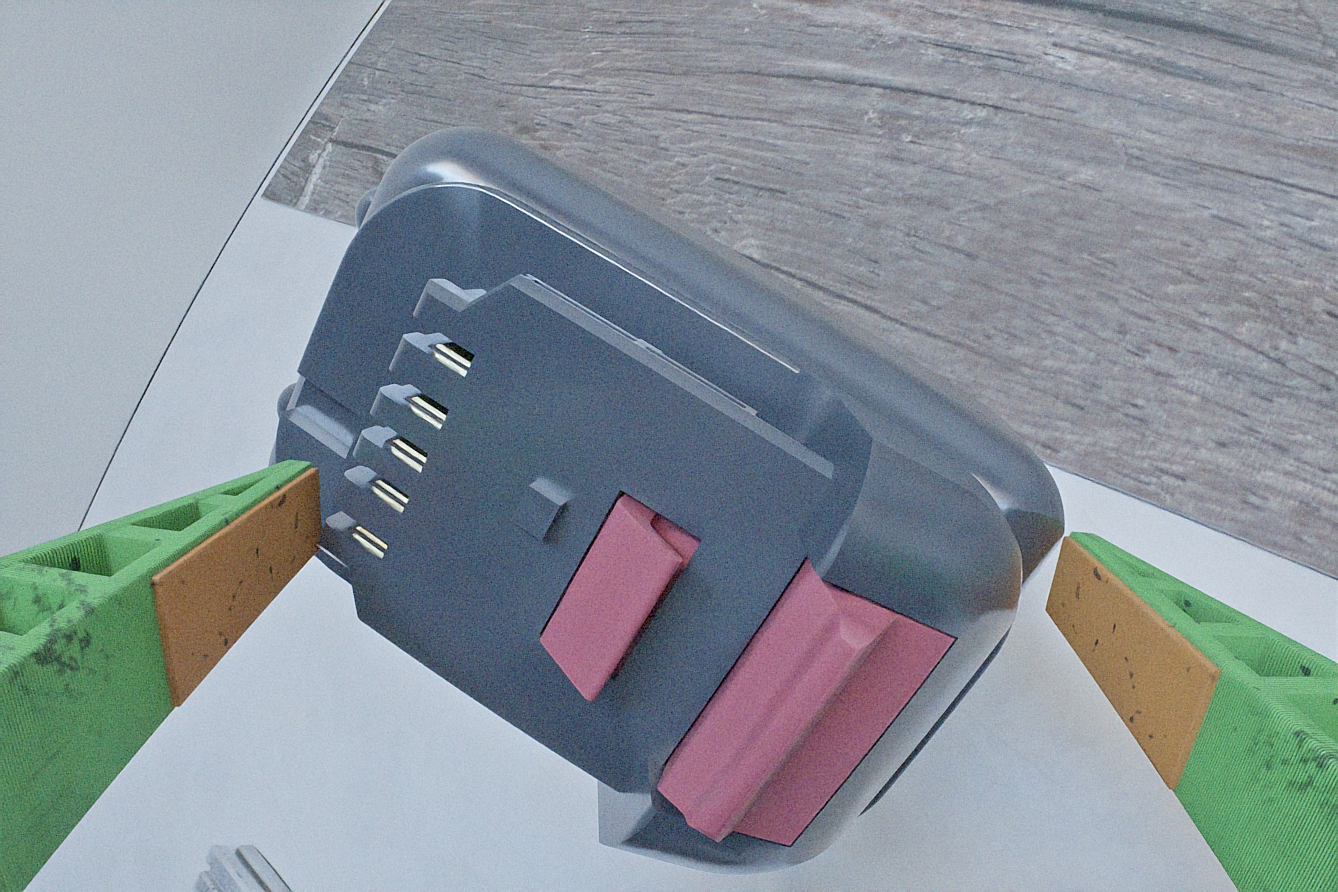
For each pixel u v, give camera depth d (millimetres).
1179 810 169
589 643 97
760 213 269
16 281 345
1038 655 194
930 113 253
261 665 310
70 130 340
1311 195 192
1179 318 200
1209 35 218
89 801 63
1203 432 189
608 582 96
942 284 233
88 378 392
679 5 322
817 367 108
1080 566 107
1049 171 229
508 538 103
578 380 97
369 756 272
